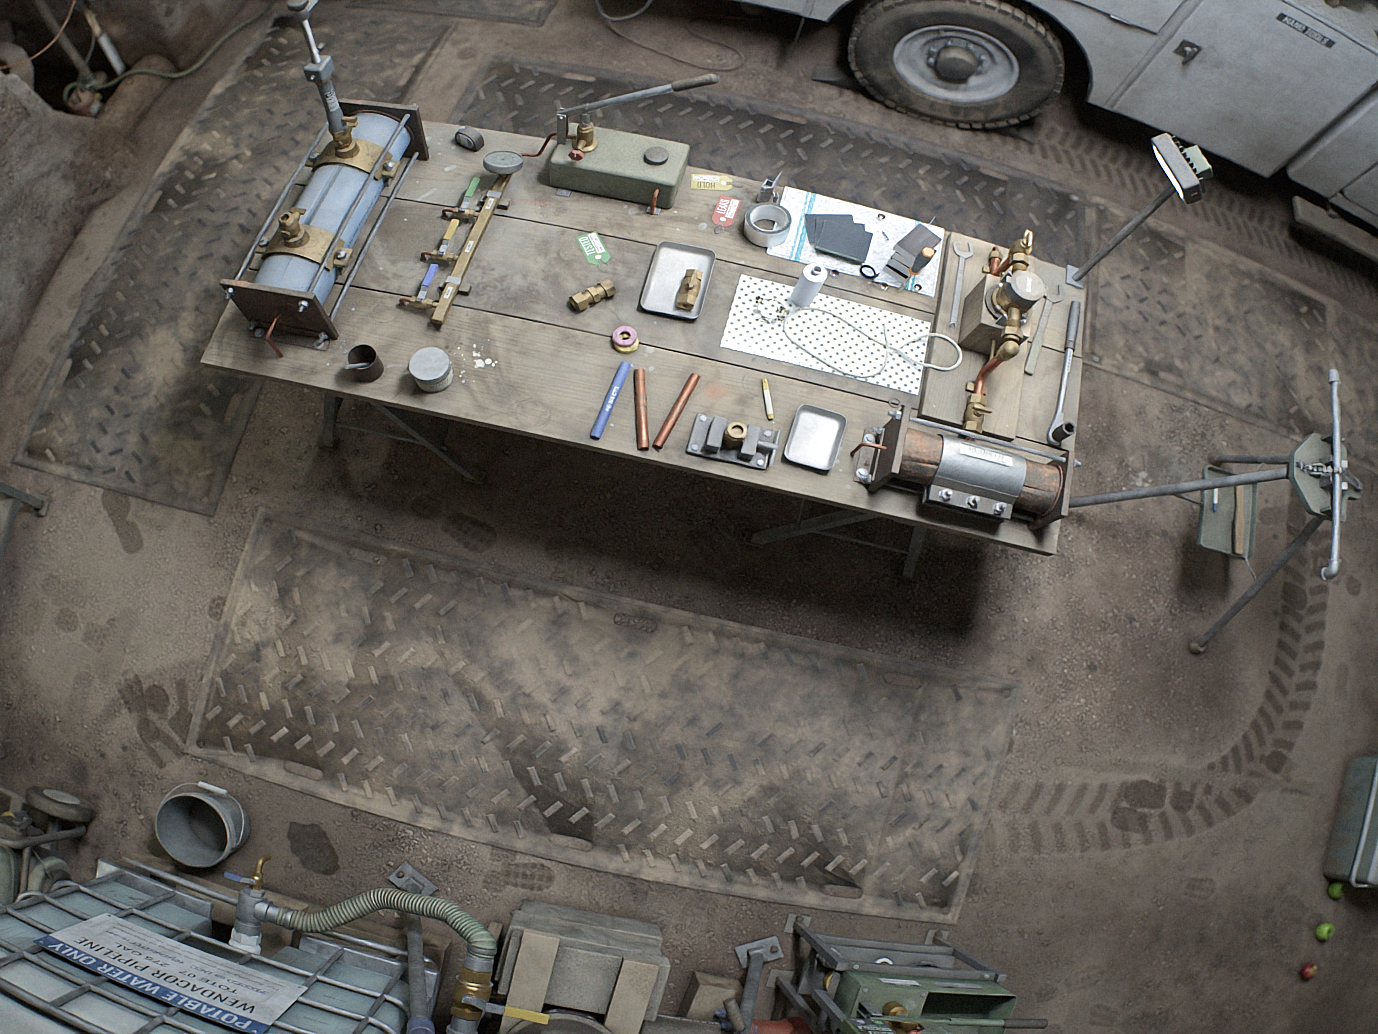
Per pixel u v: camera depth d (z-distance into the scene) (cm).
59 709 246.0
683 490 288.1
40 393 269.4
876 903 262.5
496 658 268.8
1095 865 272.5
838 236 214.3
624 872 257.0
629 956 209.6
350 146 184.9
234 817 234.2
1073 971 262.4
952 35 285.1
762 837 264.3
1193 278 334.5
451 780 258.0
